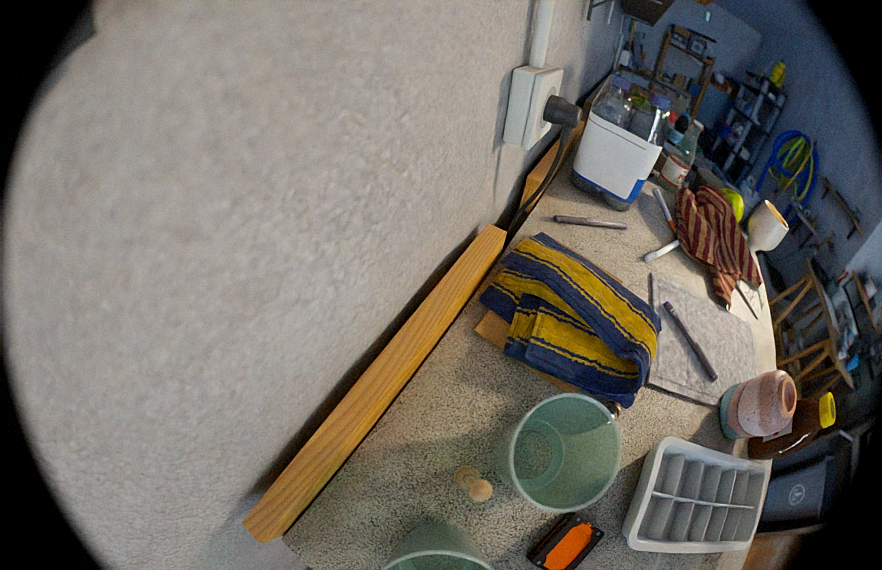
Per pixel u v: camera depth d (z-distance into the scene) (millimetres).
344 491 184
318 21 66
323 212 128
